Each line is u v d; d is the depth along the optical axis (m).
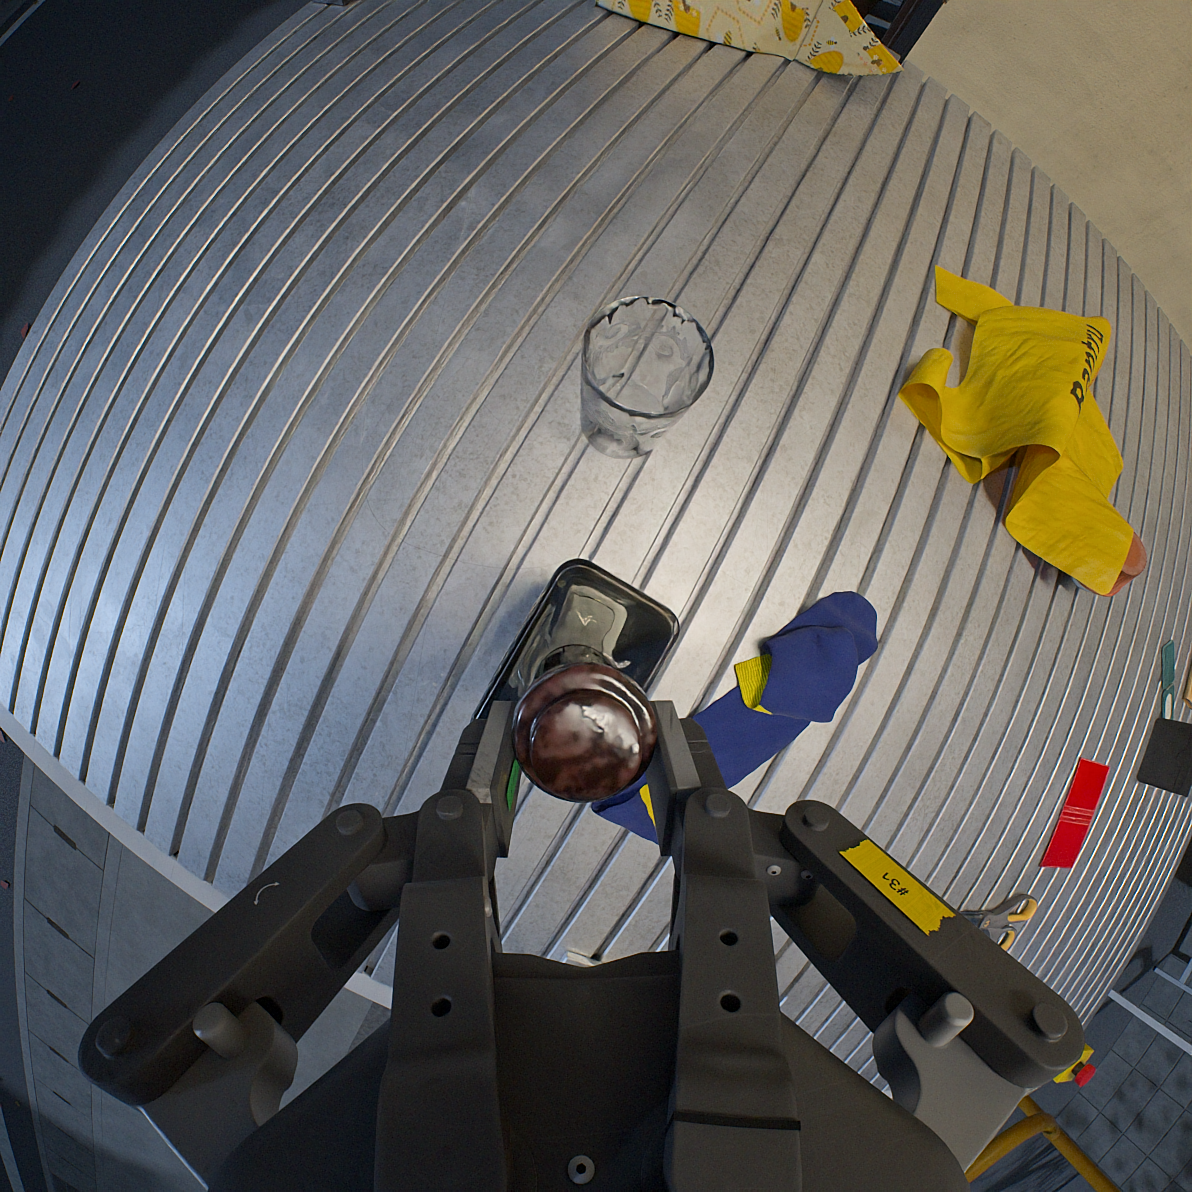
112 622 0.278
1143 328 0.385
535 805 0.312
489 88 0.301
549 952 0.317
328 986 0.056
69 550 0.272
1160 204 0.299
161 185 0.271
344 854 0.064
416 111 0.295
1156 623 0.383
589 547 0.326
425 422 0.303
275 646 0.294
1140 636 0.378
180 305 0.279
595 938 0.317
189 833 0.285
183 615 0.286
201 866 0.286
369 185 0.295
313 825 0.297
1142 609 0.378
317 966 0.054
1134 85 0.209
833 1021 0.341
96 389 0.272
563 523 0.312
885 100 0.347
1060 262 0.365
